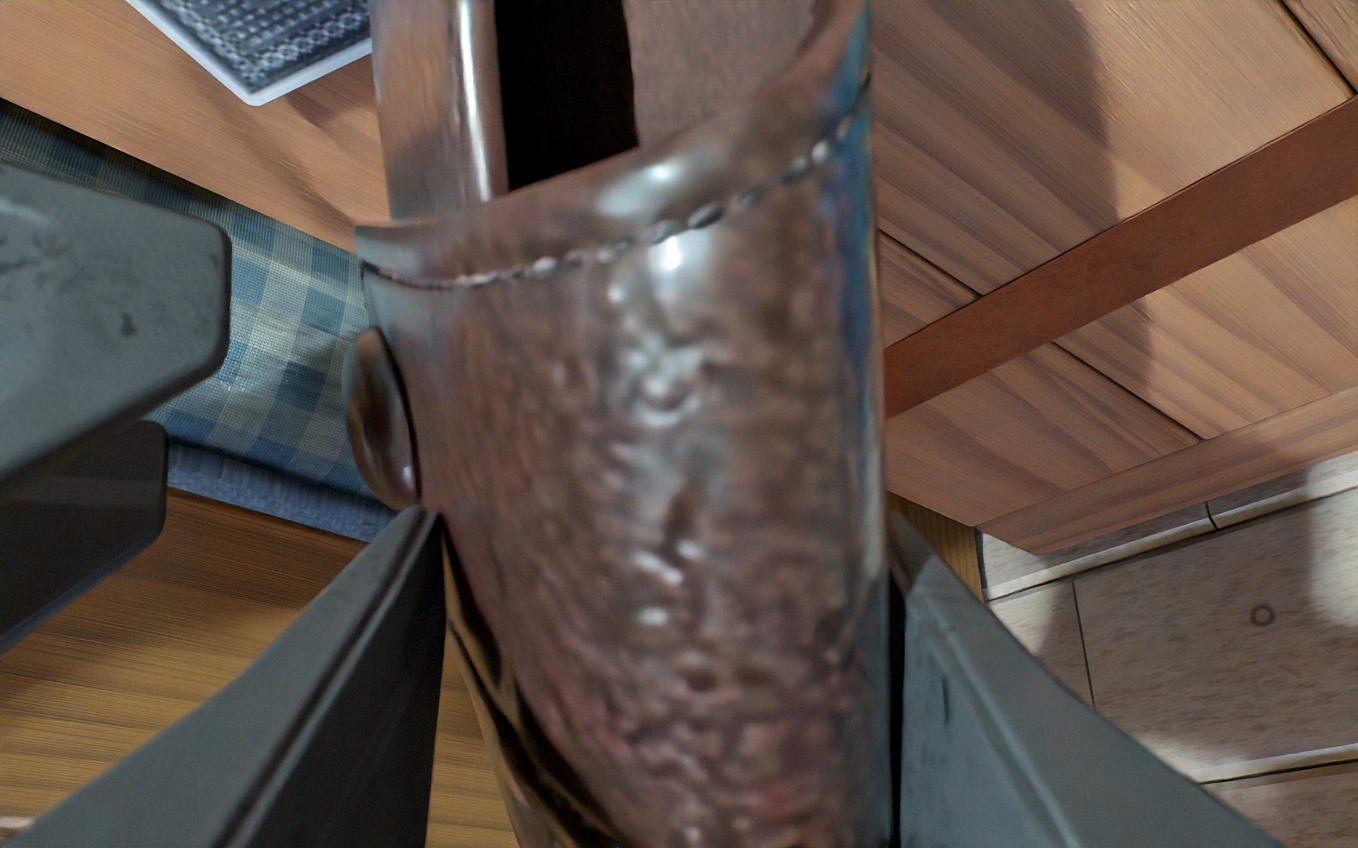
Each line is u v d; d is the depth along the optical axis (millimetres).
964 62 274
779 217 57
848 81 59
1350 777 464
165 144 302
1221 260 344
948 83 281
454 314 71
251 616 354
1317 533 506
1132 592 567
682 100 88
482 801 385
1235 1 258
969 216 326
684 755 66
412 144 96
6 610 95
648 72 91
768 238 57
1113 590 576
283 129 297
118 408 71
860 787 71
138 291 75
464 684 397
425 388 86
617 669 66
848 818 70
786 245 58
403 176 103
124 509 104
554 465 65
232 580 355
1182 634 540
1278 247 338
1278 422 434
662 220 56
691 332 58
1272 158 303
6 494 67
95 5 261
